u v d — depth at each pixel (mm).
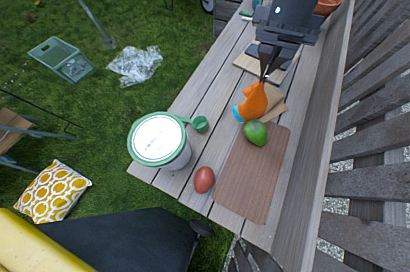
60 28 2085
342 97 490
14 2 2356
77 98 1547
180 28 1991
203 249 999
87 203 1141
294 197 328
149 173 411
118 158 1268
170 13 2106
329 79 408
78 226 404
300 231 263
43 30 2044
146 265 379
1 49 1893
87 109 1500
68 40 1968
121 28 1833
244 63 552
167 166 315
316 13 549
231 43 619
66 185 1064
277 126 452
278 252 299
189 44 1843
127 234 484
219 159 421
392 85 324
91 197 1157
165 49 1820
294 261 246
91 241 370
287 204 344
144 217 711
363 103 386
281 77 519
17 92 1601
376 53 419
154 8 2160
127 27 1982
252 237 343
